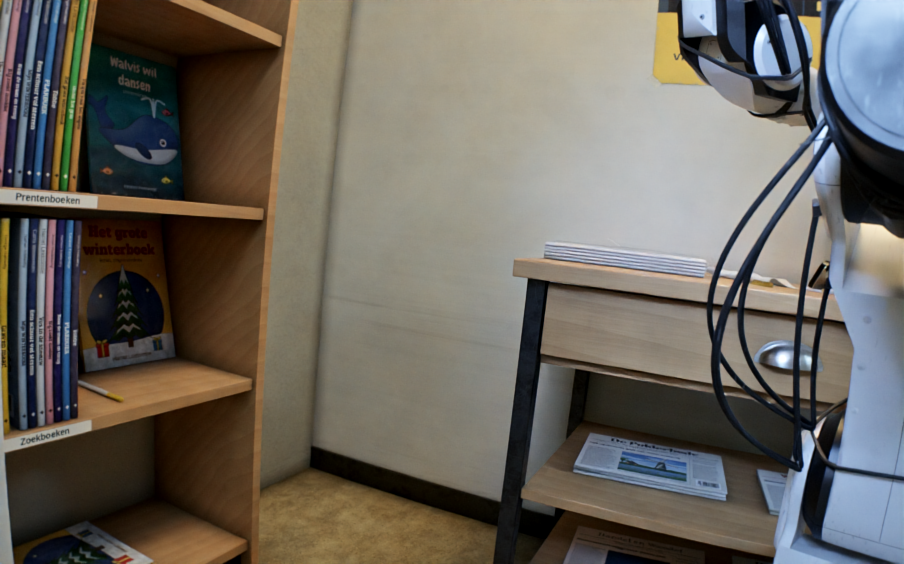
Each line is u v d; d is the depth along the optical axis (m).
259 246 1.130
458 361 1.660
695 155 1.388
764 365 0.874
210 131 1.177
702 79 0.681
